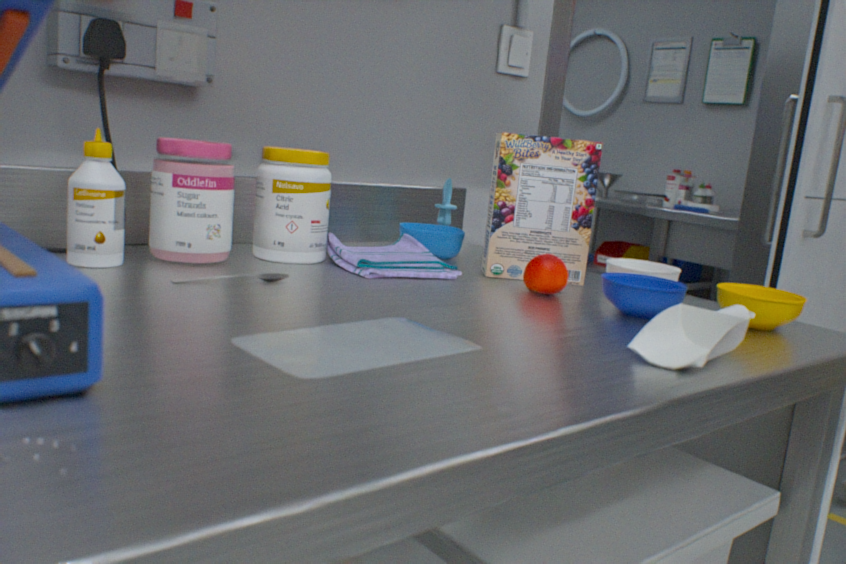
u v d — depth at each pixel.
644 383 0.616
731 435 1.010
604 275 0.913
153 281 0.811
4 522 0.319
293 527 0.360
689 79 3.895
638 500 0.842
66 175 0.948
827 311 2.537
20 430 0.410
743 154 3.695
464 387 0.560
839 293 2.576
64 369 0.450
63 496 0.345
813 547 0.935
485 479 0.447
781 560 0.925
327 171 1.014
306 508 0.363
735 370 0.686
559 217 1.040
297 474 0.391
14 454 0.381
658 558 0.730
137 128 1.012
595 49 4.330
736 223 2.659
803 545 0.908
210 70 1.011
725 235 2.770
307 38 1.151
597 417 0.523
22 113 0.920
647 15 4.066
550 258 0.950
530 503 0.809
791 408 0.948
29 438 0.401
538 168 1.027
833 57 2.183
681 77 3.925
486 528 0.746
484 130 1.433
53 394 0.454
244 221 1.122
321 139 1.203
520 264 1.050
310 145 1.192
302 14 1.138
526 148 1.022
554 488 0.851
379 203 1.280
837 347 0.827
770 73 2.388
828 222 2.395
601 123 4.319
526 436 0.475
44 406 0.446
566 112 4.506
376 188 1.270
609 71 4.264
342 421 0.469
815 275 2.411
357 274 0.973
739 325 0.704
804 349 0.800
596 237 4.336
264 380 0.530
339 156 1.231
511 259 1.048
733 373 0.675
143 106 1.012
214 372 0.537
